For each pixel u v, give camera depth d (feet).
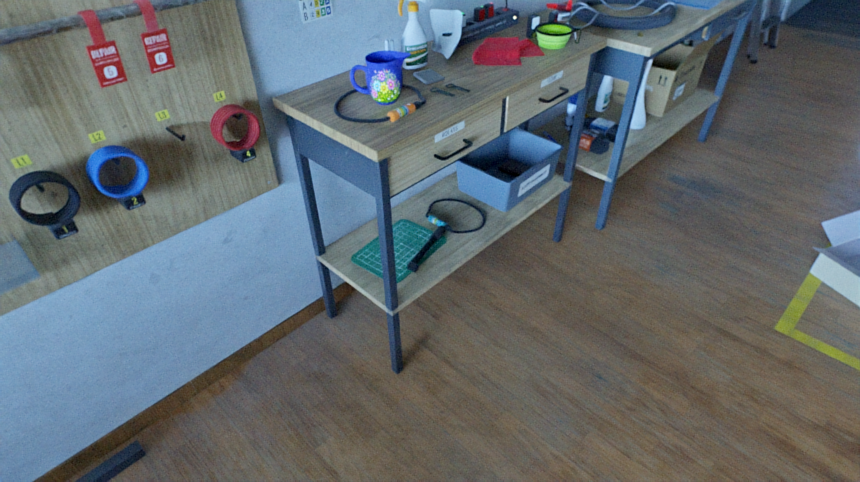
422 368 6.053
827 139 10.008
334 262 5.912
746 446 5.281
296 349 6.296
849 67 12.633
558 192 6.984
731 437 5.356
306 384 5.909
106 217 4.250
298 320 6.499
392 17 5.521
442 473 5.098
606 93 8.816
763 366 6.022
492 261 7.469
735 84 12.025
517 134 7.304
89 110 3.831
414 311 6.744
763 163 9.390
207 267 5.222
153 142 4.255
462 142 4.950
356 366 6.089
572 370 6.005
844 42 13.913
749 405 5.636
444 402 5.703
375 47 5.532
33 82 3.527
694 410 5.595
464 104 4.676
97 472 5.036
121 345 4.920
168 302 5.078
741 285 7.031
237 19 4.308
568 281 7.132
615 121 8.742
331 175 5.876
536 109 5.666
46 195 3.875
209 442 5.389
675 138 10.145
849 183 8.856
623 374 5.955
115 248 4.415
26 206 3.815
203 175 4.696
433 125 4.399
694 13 7.095
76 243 4.174
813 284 7.027
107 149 3.912
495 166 7.429
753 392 5.759
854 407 5.611
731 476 5.050
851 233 7.133
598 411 5.596
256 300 5.890
